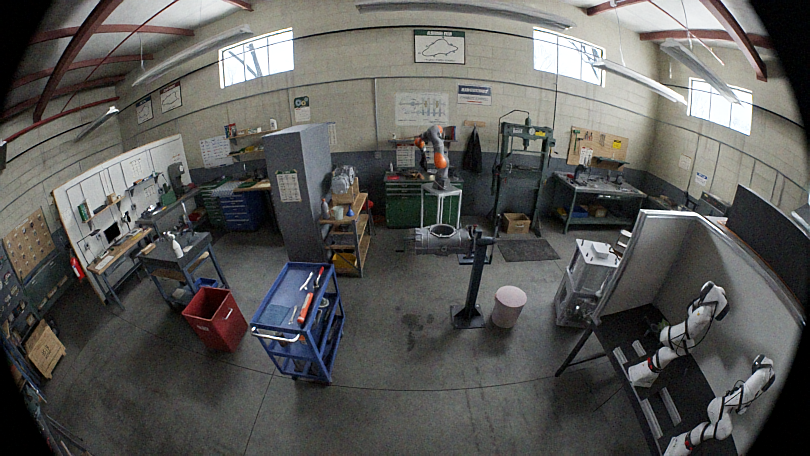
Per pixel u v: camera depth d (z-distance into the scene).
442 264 3.379
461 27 3.049
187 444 1.034
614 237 3.786
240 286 2.934
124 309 2.148
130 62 2.586
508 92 3.574
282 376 1.874
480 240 2.057
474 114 3.802
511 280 3.013
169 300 2.280
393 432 1.486
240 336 2.180
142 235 2.667
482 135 3.961
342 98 3.756
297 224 2.824
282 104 3.788
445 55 3.351
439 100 3.727
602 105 3.440
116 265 2.088
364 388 1.840
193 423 1.234
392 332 2.395
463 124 3.894
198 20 2.541
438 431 1.479
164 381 1.491
